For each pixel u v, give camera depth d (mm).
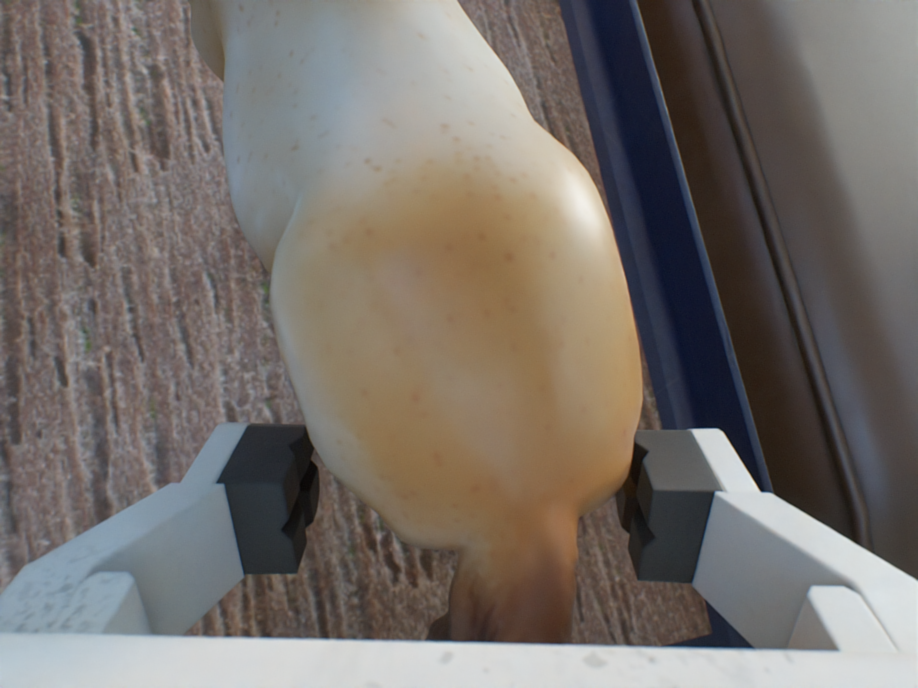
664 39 294
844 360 236
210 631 167
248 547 93
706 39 277
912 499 224
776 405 251
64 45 202
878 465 228
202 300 190
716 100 275
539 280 74
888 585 69
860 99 266
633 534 96
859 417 232
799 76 263
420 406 72
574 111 239
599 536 197
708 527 87
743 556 83
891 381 232
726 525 84
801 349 243
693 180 280
